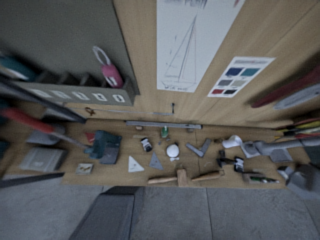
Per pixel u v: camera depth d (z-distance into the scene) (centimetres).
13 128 52.2
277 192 143.4
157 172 67.5
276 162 74.2
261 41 25.6
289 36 24.4
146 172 67.1
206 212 127.7
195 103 54.5
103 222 60.4
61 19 22.2
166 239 114.5
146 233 115.5
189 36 25.0
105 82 34.7
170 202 129.5
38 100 53.6
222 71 34.5
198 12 20.9
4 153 47.0
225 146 76.9
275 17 21.3
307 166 33.4
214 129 84.7
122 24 23.2
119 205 70.4
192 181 66.7
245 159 75.6
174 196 132.6
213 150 76.8
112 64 30.5
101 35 24.9
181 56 29.9
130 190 90.9
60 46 27.8
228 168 71.9
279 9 20.1
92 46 27.5
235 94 46.1
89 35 25.0
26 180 50.4
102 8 20.4
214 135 82.3
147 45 27.4
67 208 119.9
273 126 84.8
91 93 36.4
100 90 34.7
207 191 137.8
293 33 23.8
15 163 75.7
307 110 57.7
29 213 115.7
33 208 117.8
